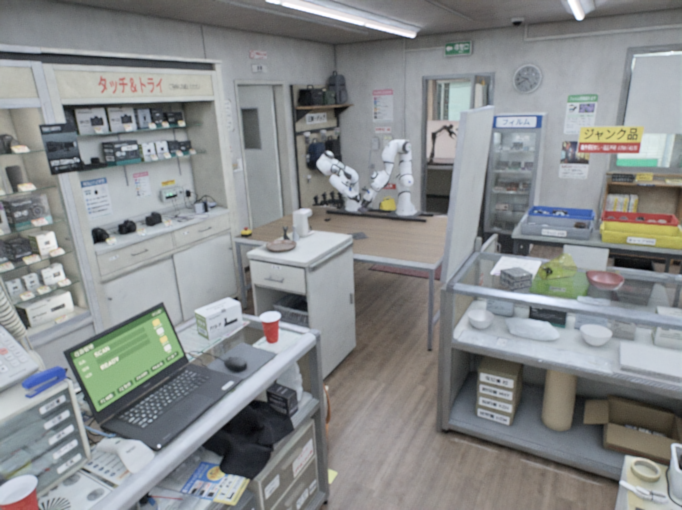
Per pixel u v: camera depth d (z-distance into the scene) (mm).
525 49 5212
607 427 2305
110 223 3645
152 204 3968
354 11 3793
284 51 5343
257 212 6144
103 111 3324
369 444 2571
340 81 6075
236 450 1675
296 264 2769
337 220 4476
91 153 3442
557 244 3657
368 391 3029
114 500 1144
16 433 1139
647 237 3343
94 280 3125
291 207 5859
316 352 1922
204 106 4003
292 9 3729
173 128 4057
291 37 5409
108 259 3196
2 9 2874
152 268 3560
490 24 5033
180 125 3871
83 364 1389
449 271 2358
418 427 2687
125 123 3488
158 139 3941
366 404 2903
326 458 2125
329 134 6414
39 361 1310
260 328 2040
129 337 1526
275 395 1893
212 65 3852
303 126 5836
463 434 2619
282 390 1907
